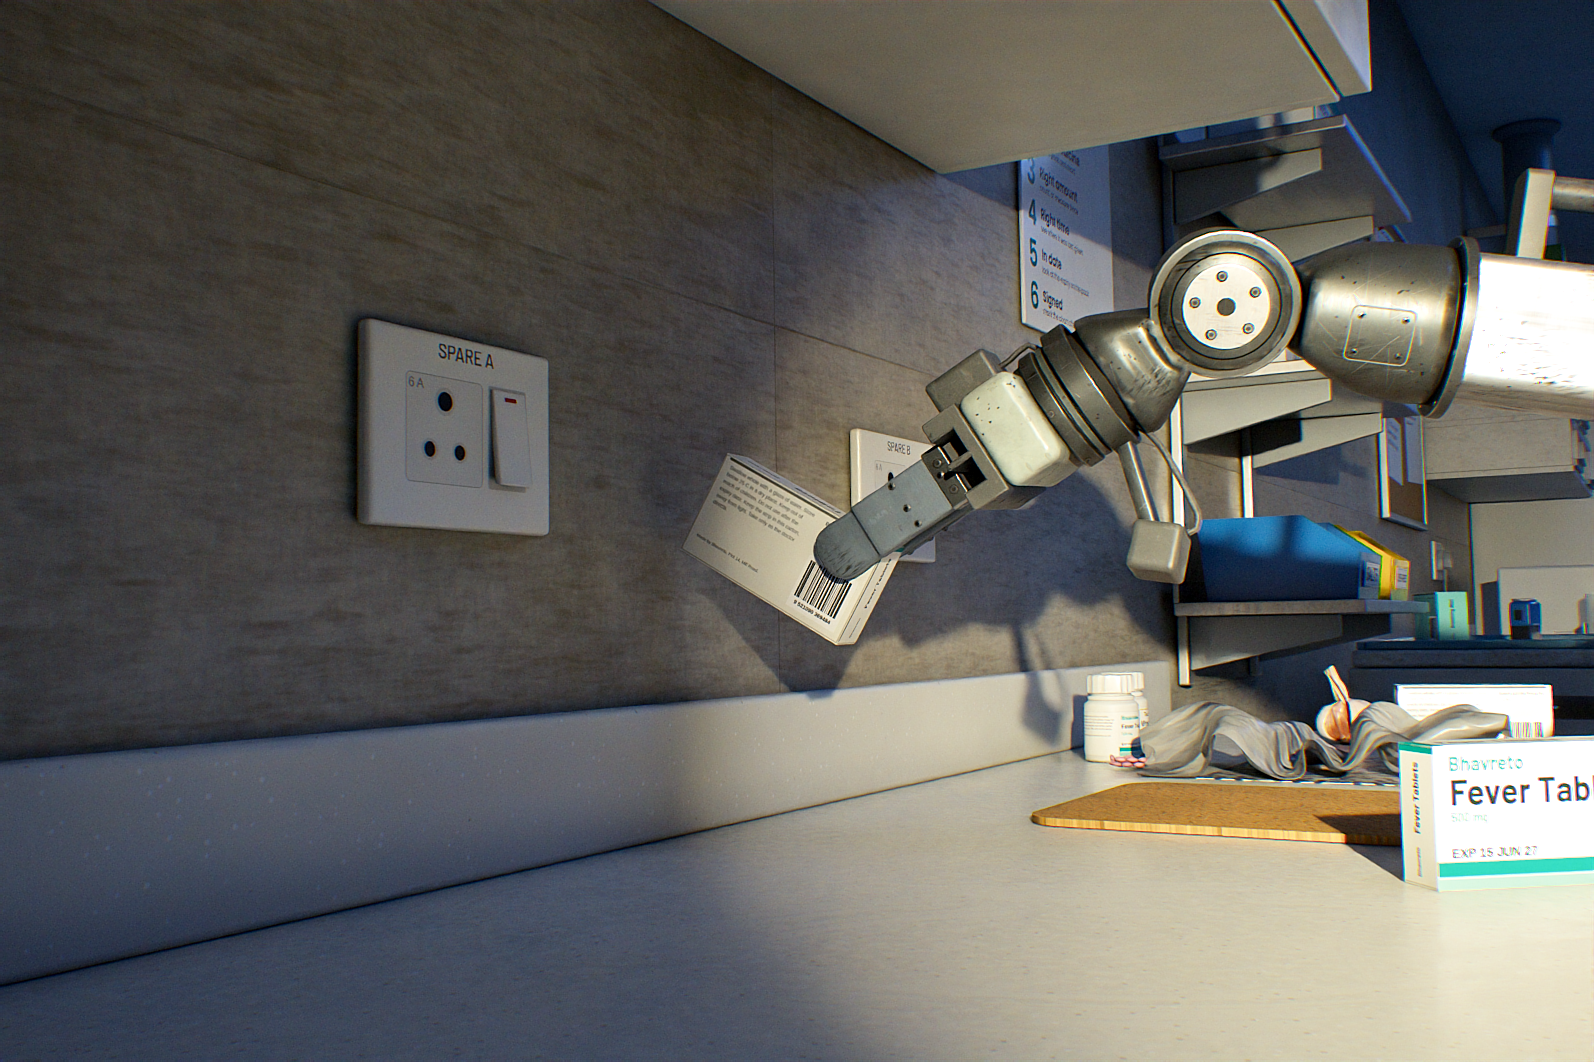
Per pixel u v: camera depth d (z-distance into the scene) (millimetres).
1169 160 1647
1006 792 981
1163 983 455
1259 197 1796
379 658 644
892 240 1094
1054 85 977
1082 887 623
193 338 570
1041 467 695
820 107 1010
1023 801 929
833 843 761
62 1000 455
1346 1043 388
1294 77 969
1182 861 687
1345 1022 408
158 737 549
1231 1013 419
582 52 787
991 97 998
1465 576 3936
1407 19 3485
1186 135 1798
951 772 1087
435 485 662
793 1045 394
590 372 780
